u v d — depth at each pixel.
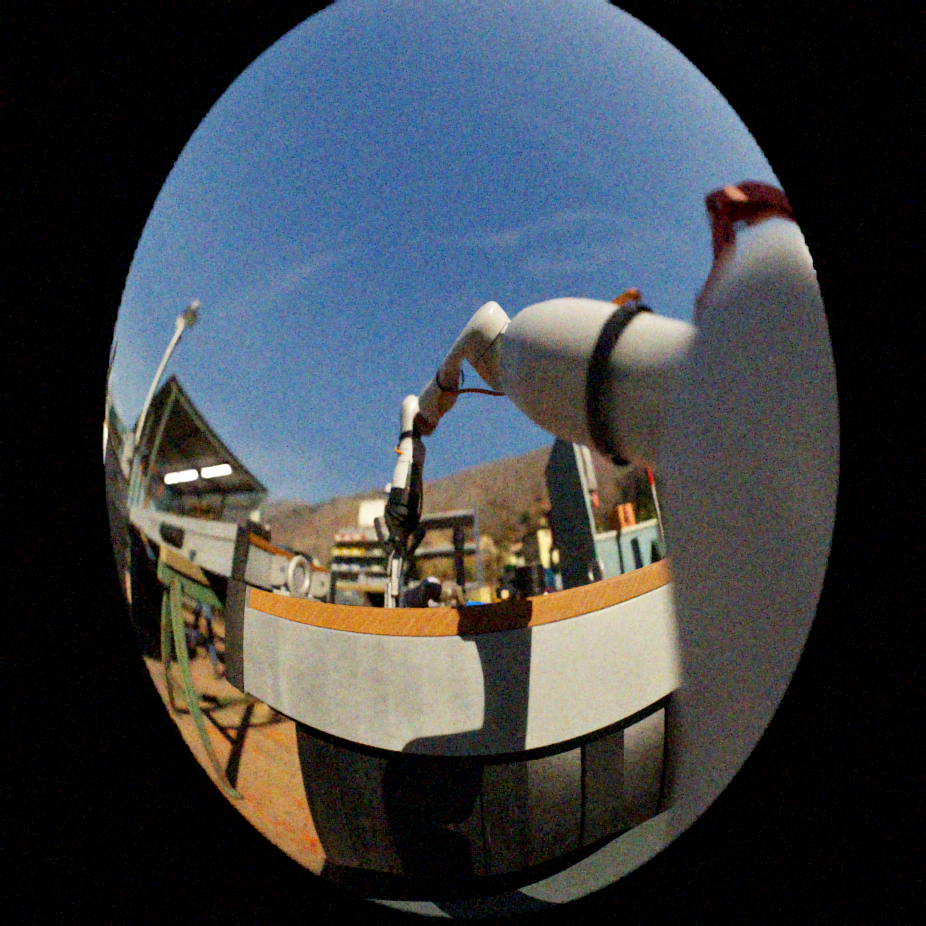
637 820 0.114
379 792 0.186
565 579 1.669
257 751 0.418
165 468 3.300
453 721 0.181
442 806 0.180
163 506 3.324
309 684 0.193
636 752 0.179
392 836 0.146
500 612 0.229
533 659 0.201
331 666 0.204
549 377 0.161
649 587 0.217
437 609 0.239
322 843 0.107
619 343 0.125
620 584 0.225
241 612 0.218
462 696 0.192
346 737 0.170
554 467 1.844
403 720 0.182
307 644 0.212
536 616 0.223
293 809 0.243
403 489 0.550
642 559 0.880
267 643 0.208
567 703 0.179
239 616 0.215
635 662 0.183
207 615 0.941
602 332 0.129
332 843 0.112
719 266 1.891
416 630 0.226
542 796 0.178
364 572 3.245
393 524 0.534
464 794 0.189
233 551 0.487
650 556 0.878
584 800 0.161
